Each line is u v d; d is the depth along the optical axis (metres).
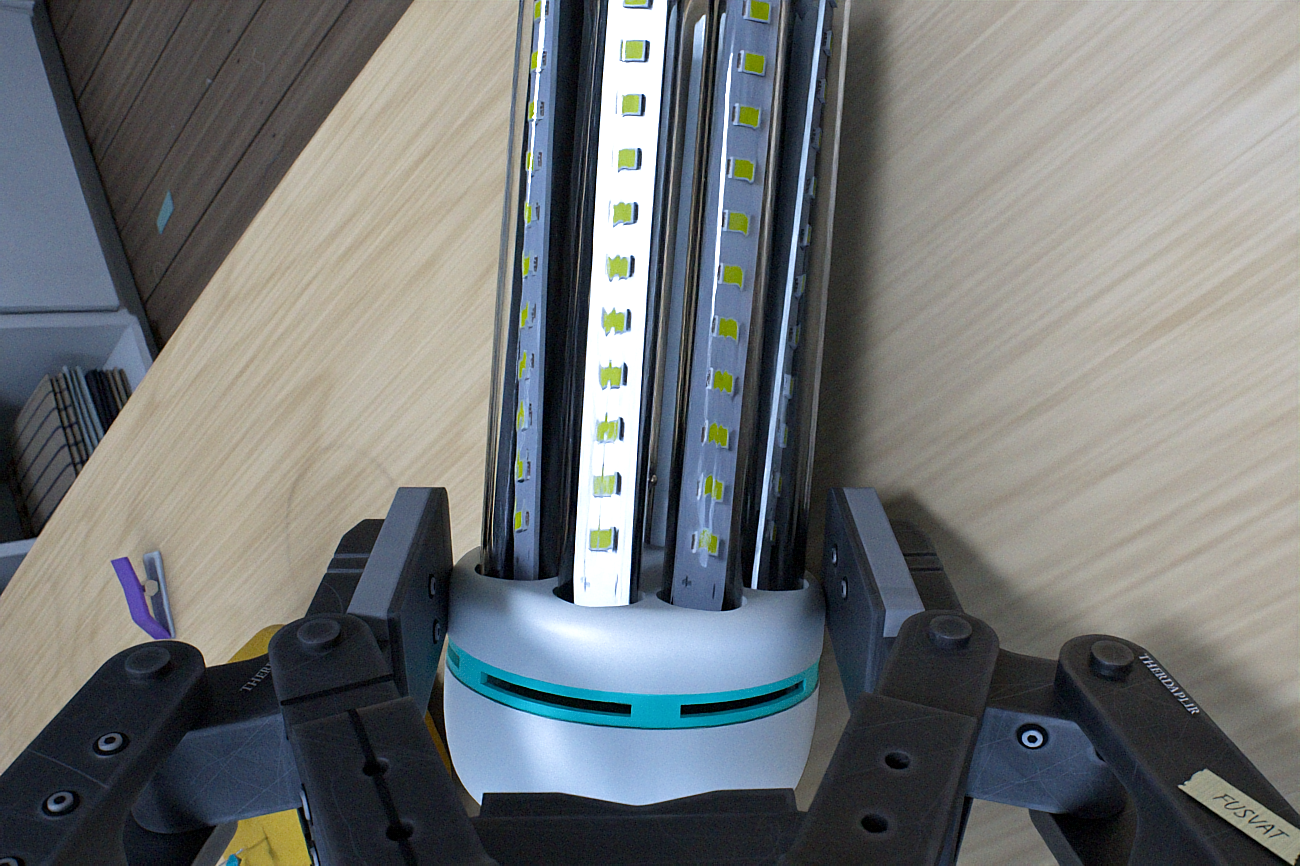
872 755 0.106
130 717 0.112
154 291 1.763
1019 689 0.132
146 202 1.764
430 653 0.155
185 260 1.699
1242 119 0.151
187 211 1.687
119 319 1.673
